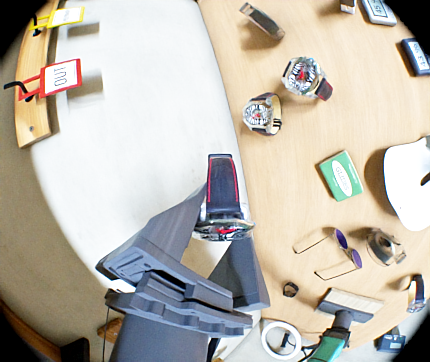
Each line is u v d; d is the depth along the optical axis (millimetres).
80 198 143
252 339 576
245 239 133
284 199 313
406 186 104
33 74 54
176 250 57
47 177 108
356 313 196
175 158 241
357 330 205
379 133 127
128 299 53
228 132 324
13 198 69
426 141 58
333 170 198
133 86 173
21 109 57
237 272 110
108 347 134
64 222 126
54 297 94
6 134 51
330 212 239
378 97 106
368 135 143
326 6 73
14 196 70
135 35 147
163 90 208
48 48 54
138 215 204
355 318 198
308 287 342
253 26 178
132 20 131
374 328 148
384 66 72
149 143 207
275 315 557
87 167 148
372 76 97
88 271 145
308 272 327
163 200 232
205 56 255
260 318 698
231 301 63
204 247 303
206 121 278
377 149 138
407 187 102
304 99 199
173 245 57
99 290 153
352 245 215
